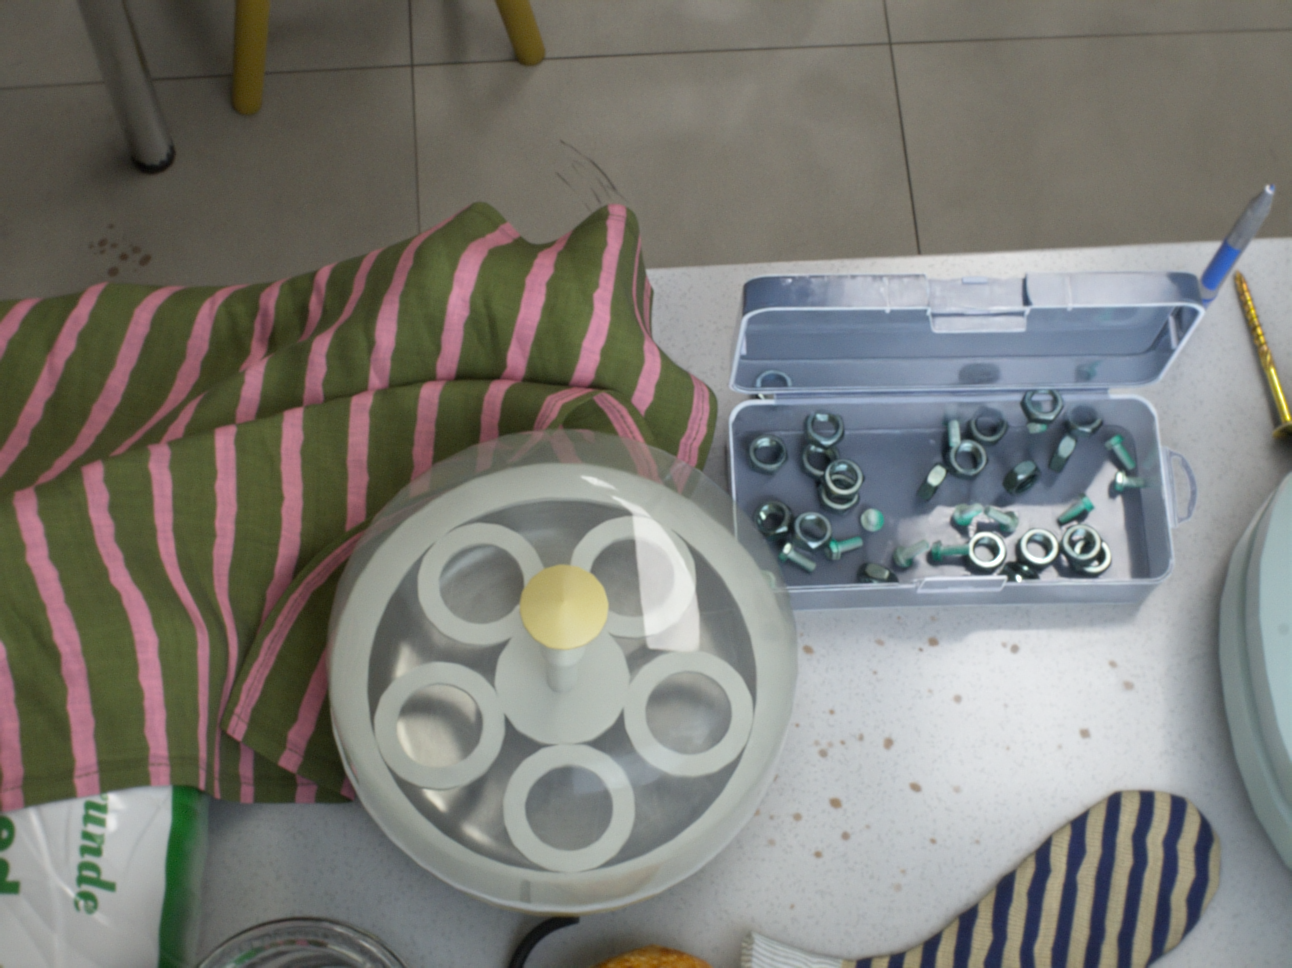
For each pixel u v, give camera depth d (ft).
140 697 2.752
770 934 2.994
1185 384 3.307
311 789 3.035
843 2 6.849
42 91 6.632
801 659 3.133
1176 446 3.271
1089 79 6.788
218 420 3.094
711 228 6.553
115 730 2.727
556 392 3.035
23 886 2.651
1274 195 6.671
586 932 2.985
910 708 3.114
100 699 2.736
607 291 3.053
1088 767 3.093
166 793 2.749
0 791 2.695
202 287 3.318
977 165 6.664
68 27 6.715
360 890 2.993
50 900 2.648
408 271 3.037
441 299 3.030
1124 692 3.134
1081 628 3.165
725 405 3.266
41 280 6.411
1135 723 3.118
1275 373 3.287
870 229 6.573
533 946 2.943
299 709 3.014
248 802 2.996
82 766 2.703
